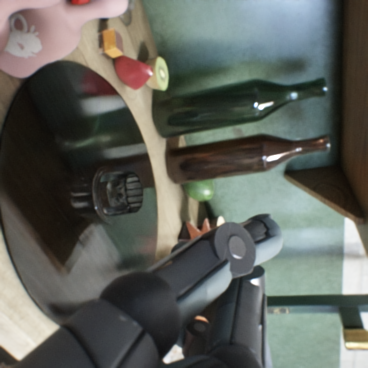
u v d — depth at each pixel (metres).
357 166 0.575
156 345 0.080
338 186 0.658
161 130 0.588
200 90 0.664
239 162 0.759
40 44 0.227
